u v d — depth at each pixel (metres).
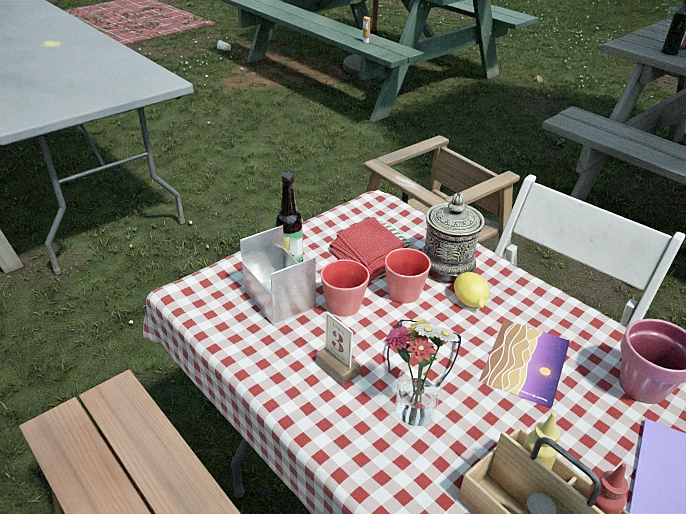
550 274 2.696
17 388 2.094
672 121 3.164
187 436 1.958
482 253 1.558
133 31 5.249
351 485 1.018
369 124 3.890
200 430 1.978
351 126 3.858
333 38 3.799
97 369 2.174
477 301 1.356
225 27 5.427
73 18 3.074
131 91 2.346
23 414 2.008
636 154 2.641
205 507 1.291
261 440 1.200
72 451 1.391
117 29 5.280
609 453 1.091
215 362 1.237
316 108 4.016
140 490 1.321
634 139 2.761
